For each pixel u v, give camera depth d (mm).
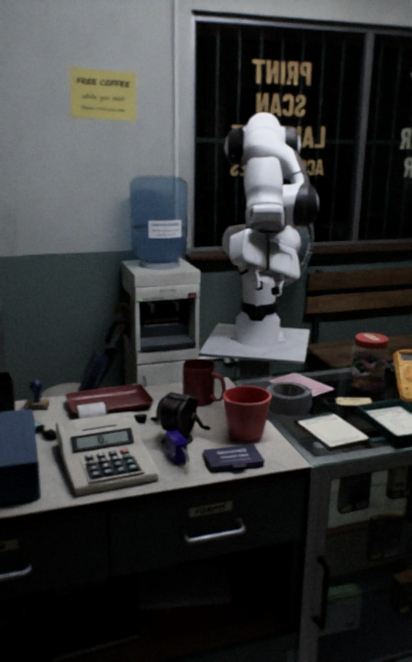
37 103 2838
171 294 2916
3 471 1132
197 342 3040
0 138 2830
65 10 2767
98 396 1615
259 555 1599
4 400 1471
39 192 2949
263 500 1303
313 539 1374
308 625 1444
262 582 1594
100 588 1537
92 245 3099
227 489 1259
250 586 1579
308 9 3106
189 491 1232
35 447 1195
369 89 3394
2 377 1522
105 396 1619
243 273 2070
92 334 3228
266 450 1369
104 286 3177
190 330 3093
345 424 1474
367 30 3296
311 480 1326
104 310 3212
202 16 3014
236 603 1499
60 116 2884
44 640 1402
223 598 1482
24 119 2840
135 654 1369
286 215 1508
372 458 1362
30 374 3184
